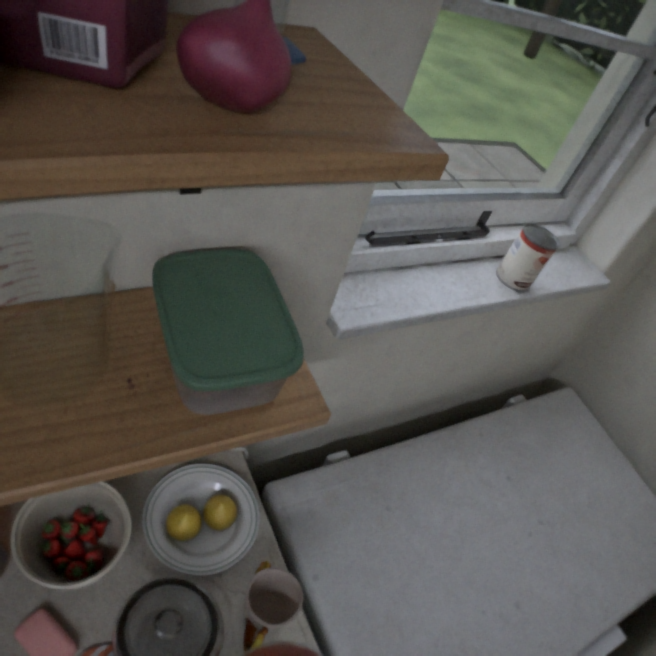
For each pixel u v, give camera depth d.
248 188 0.526
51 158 0.202
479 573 0.916
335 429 1.121
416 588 0.869
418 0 0.434
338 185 0.575
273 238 0.598
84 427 0.435
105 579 0.712
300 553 0.864
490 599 0.886
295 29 0.397
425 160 0.291
